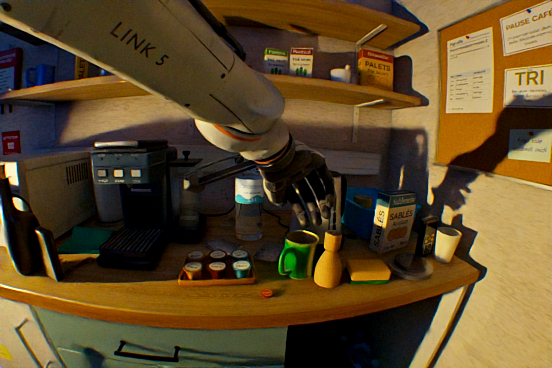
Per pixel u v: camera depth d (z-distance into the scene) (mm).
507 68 411
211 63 139
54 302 299
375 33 764
